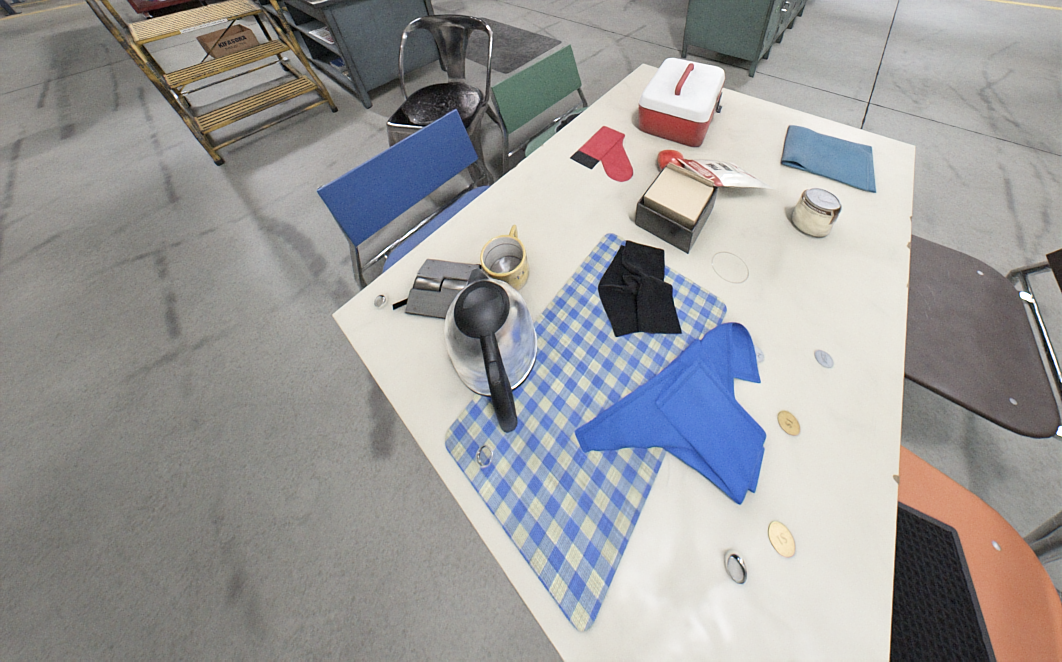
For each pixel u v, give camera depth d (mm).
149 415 1055
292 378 1115
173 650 734
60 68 3033
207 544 848
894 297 690
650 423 548
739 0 2232
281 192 1756
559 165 1022
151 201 1747
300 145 2045
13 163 2034
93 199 1776
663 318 675
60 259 1504
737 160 1005
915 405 993
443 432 558
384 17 2211
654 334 655
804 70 2451
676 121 1031
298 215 1635
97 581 811
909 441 935
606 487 501
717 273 744
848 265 745
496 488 505
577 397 585
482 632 734
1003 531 596
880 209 852
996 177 1626
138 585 803
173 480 940
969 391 746
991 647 510
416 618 751
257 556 829
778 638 401
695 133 1021
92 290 1384
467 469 522
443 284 723
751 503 484
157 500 911
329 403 1059
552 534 469
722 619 412
